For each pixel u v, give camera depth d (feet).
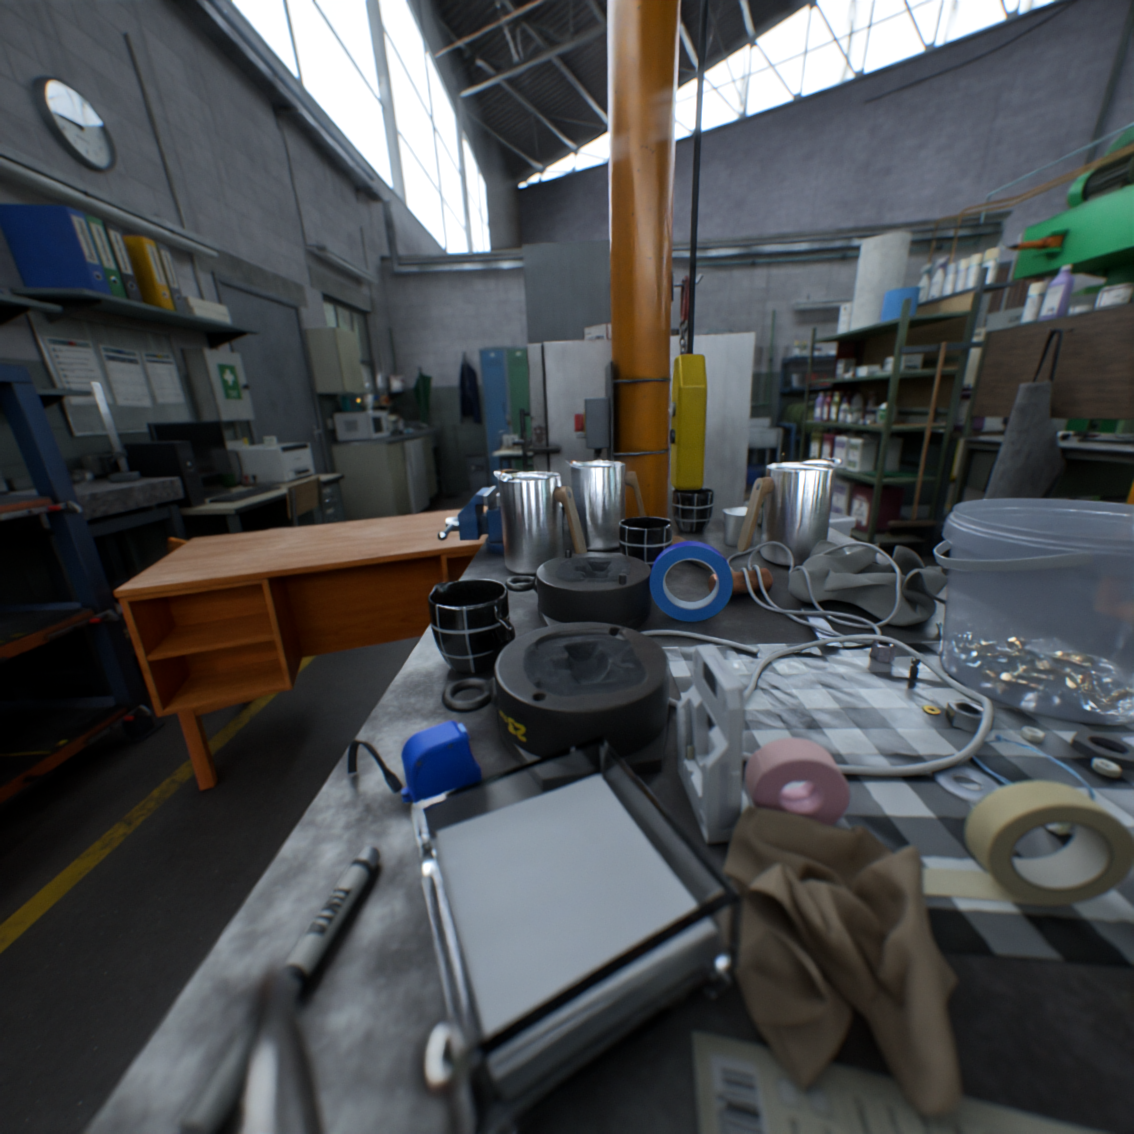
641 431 4.626
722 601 2.367
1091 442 8.584
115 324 8.801
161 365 9.663
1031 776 1.409
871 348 13.830
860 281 12.286
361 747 1.634
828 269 20.304
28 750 5.525
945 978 0.943
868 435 12.247
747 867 1.101
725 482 5.923
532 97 41.018
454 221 35.473
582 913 0.939
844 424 12.754
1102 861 1.046
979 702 1.727
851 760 1.478
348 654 8.324
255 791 5.418
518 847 1.078
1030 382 8.639
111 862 4.713
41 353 7.705
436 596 2.101
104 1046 3.421
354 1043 0.892
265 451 10.587
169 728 6.594
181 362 10.192
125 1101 0.857
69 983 3.795
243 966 1.022
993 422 18.273
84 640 6.564
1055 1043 0.875
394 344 21.679
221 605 5.609
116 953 3.950
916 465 12.006
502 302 21.050
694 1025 0.889
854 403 13.511
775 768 1.191
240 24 12.844
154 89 10.120
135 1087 0.872
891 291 11.451
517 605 2.722
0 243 7.370
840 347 14.361
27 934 4.168
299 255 14.630
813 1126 0.776
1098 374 7.912
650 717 1.490
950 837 1.226
